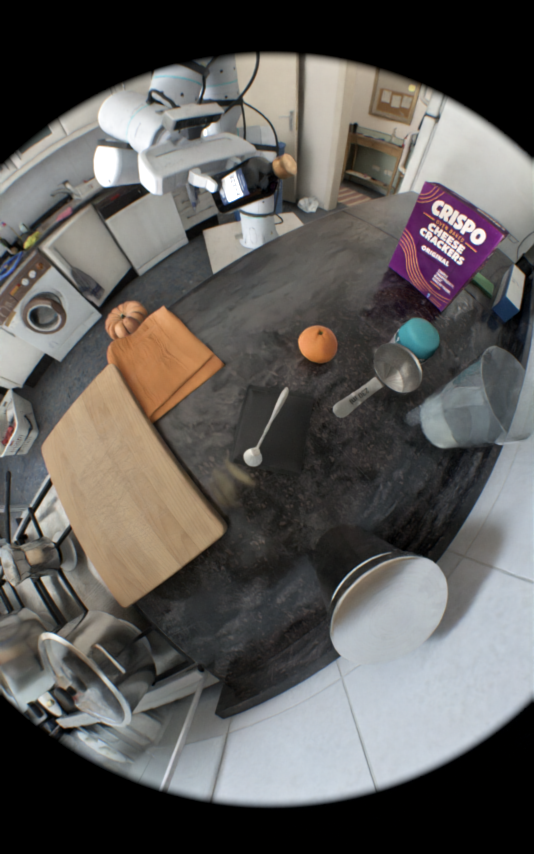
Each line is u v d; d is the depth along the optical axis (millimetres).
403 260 333
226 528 278
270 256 392
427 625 113
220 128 237
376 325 344
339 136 878
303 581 265
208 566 275
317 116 760
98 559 258
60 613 269
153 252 1465
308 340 292
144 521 270
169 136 132
